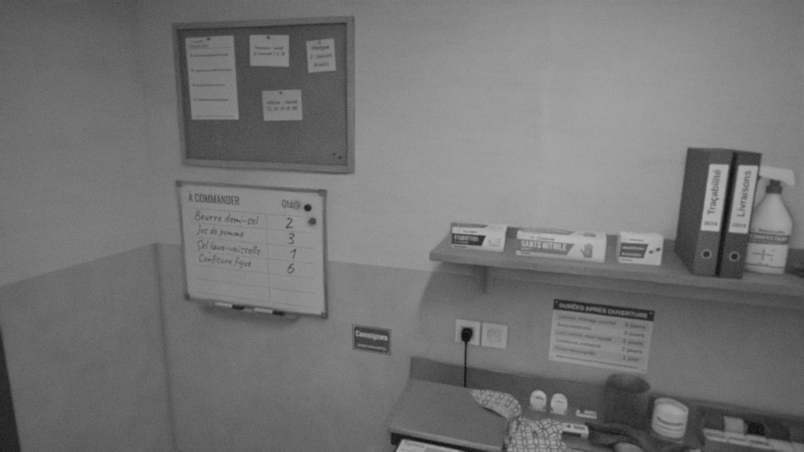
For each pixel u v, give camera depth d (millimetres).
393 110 1661
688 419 1566
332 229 1810
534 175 1573
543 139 1545
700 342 1529
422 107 1632
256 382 2043
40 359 1624
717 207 1204
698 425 1532
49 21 1564
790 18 1310
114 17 1783
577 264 1325
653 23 1401
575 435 1491
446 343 1770
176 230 2009
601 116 1486
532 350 1686
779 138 1369
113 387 1907
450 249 1455
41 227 1593
